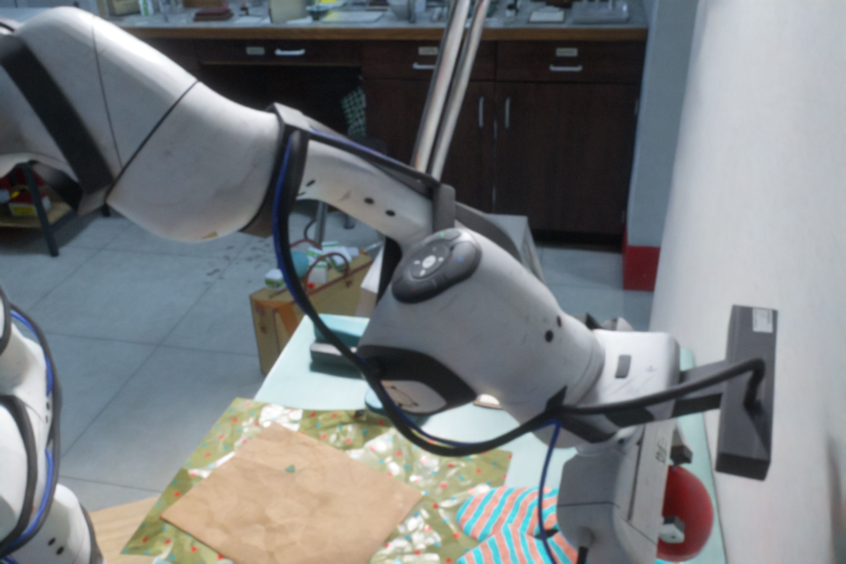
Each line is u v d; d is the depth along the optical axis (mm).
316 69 3358
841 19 550
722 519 800
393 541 793
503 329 496
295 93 3442
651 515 571
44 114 465
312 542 796
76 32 482
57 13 487
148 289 2822
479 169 2816
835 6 566
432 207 603
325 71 3352
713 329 936
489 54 2587
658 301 1546
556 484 853
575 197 2783
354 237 3108
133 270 2956
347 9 2915
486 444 501
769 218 708
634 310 2538
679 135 1428
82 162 478
